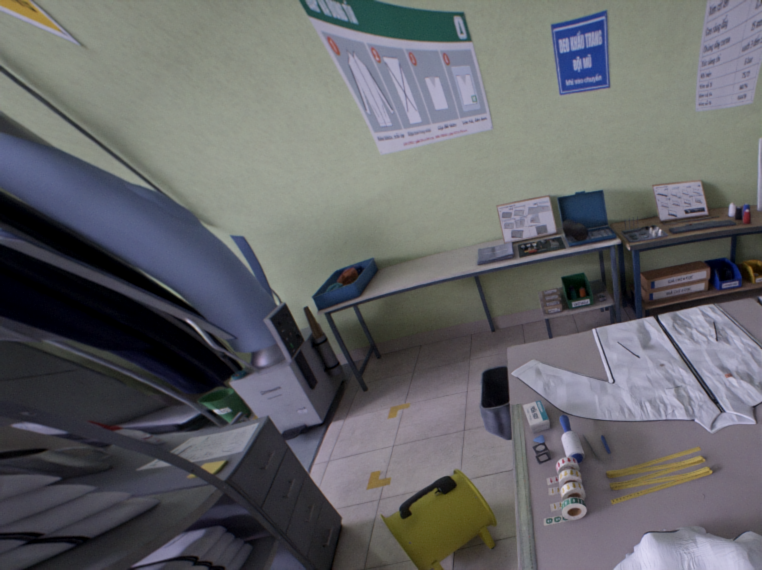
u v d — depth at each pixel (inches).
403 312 145.08
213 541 57.48
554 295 136.96
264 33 99.62
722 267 147.46
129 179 112.33
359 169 111.07
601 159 124.39
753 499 40.88
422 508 71.64
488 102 106.88
